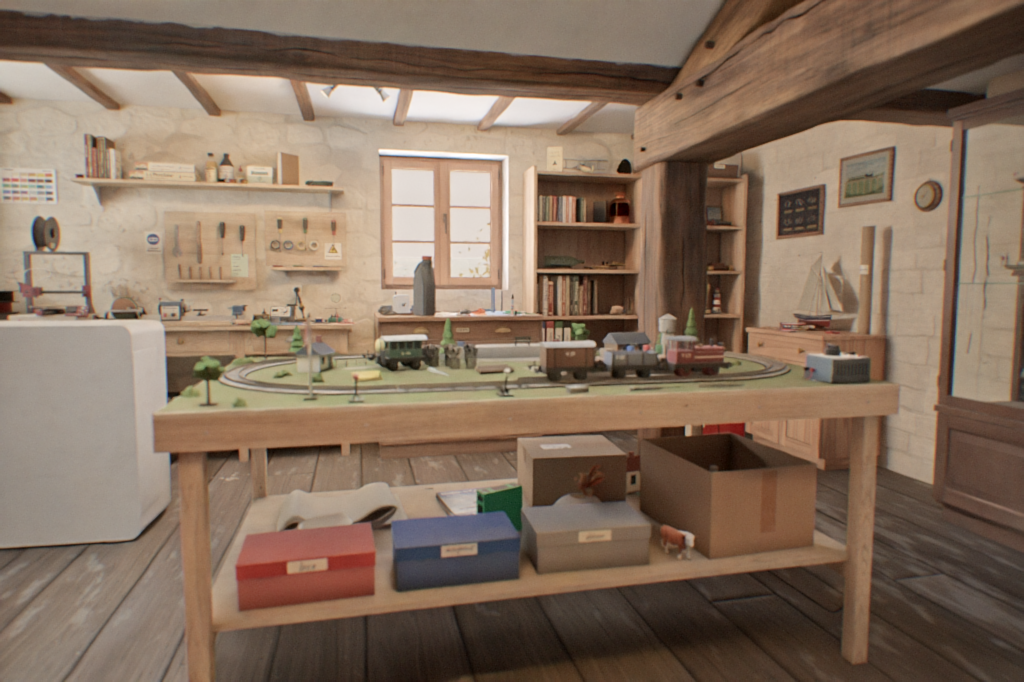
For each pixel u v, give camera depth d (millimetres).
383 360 1914
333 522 1858
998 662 1781
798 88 1748
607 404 1518
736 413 1599
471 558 1595
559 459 2105
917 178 3432
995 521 2592
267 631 1935
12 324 2552
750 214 4898
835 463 3636
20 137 3888
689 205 2632
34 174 3915
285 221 4252
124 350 2532
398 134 4389
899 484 3371
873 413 1692
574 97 2633
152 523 2804
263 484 2249
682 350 1726
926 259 3389
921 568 2372
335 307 4389
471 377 1802
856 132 3845
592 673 1728
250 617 1438
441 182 4640
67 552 2500
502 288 4831
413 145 4421
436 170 4637
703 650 1839
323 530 1659
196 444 1318
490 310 4509
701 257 2665
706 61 2286
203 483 1353
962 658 1800
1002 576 2310
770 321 4677
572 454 2137
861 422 1726
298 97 3715
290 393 1528
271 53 2224
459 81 2419
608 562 1690
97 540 2569
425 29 2267
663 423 1555
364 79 2411
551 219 4405
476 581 1602
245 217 4195
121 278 4075
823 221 4116
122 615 2026
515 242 4638
